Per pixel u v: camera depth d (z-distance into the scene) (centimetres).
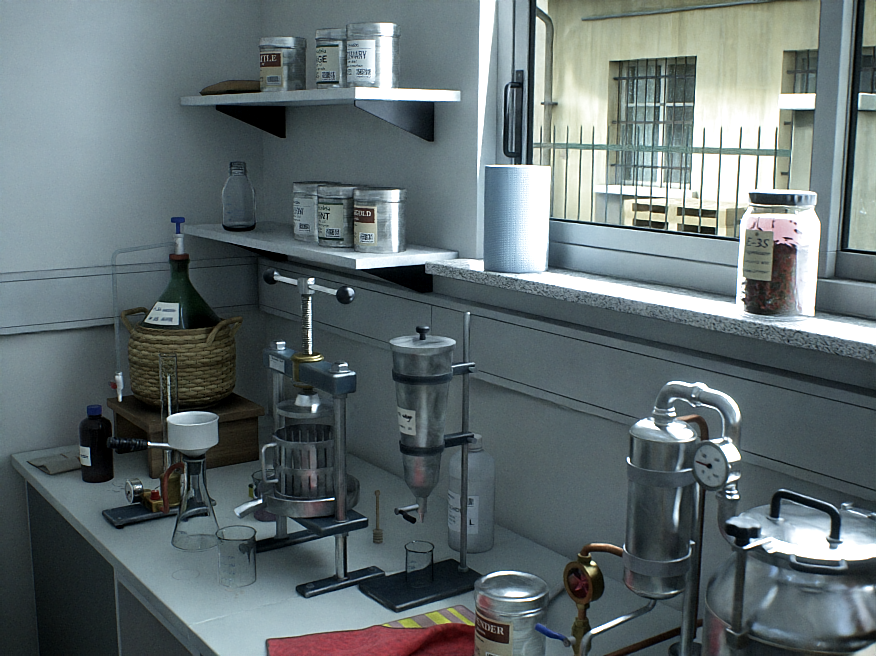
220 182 298.7
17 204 268.0
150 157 286.0
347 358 277.2
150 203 288.0
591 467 205.4
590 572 147.1
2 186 265.2
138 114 282.3
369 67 220.8
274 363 204.9
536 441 218.1
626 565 140.4
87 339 283.8
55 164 271.9
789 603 113.9
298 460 196.1
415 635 168.3
